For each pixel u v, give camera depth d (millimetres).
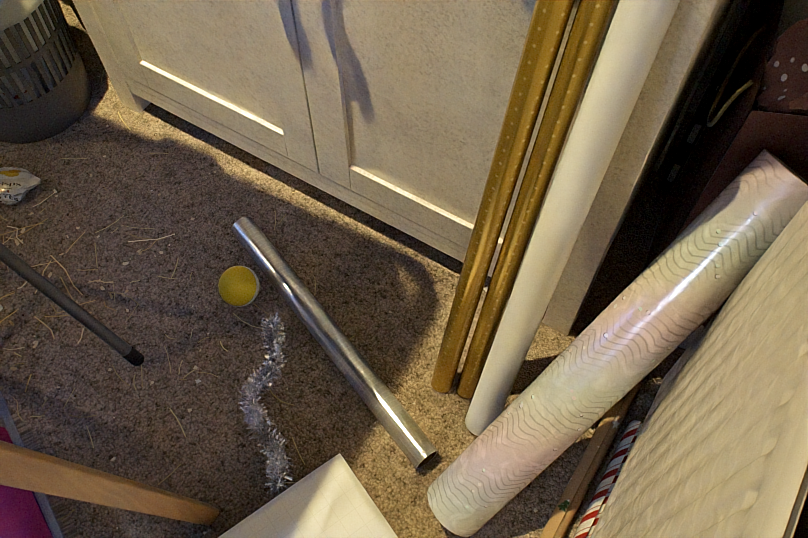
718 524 419
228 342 1191
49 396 1146
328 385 1156
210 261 1263
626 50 635
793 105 752
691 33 657
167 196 1327
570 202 762
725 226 786
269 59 1044
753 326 620
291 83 1061
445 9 804
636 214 1312
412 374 1166
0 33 1185
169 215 1308
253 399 1121
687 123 1295
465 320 1005
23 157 1368
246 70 1114
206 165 1361
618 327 855
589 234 960
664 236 1136
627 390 886
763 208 765
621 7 623
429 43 858
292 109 1114
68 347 1186
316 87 1035
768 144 807
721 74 1089
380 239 1285
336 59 962
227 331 1200
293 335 1197
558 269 839
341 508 1012
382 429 1123
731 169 849
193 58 1171
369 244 1280
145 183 1341
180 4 1072
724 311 803
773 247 705
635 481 797
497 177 814
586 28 664
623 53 637
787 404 408
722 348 694
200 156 1371
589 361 875
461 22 806
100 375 1163
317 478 1032
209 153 1374
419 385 1157
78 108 1397
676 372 944
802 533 398
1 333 1197
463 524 991
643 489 736
